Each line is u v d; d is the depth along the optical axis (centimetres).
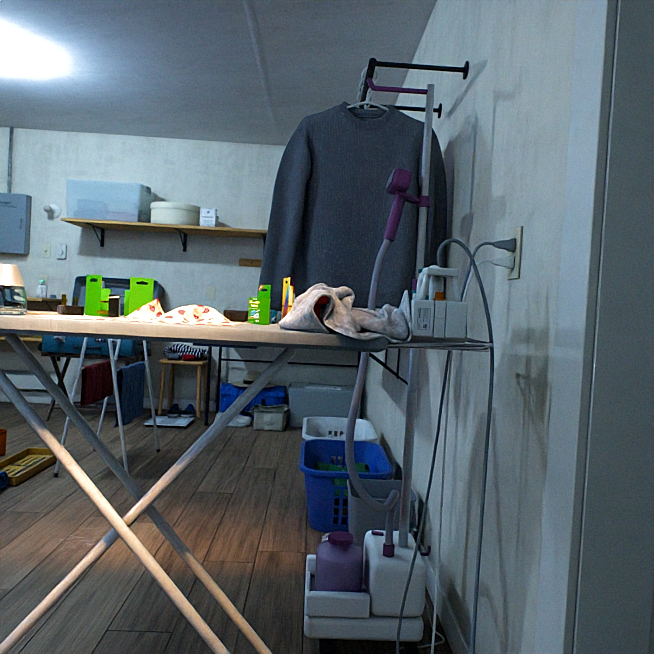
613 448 92.8
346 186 193.1
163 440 384.1
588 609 93.4
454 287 107.6
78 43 311.0
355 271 194.6
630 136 91.5
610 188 91.6
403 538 167.8
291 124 430.5
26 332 99.9
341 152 192.9
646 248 92.1
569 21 109.4
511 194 137.1
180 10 269.2
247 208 490.3
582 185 96.0
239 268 491.5
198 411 458.0
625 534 93.3
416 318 106.7
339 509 241.0
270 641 162.5
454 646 159.8
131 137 484.9
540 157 120.2
